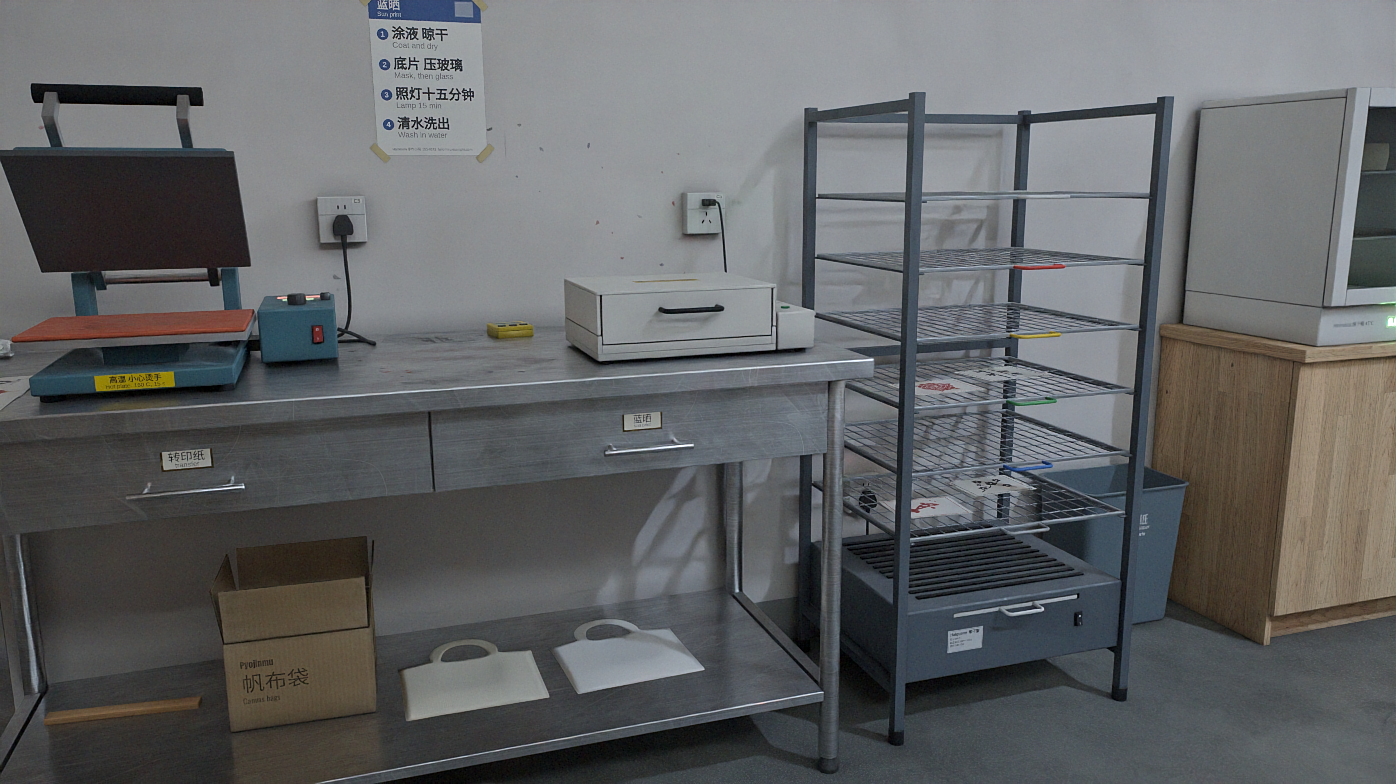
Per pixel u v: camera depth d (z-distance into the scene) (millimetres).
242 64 1956
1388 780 1975
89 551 2024
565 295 1964
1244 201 2539
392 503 2194
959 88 2445
